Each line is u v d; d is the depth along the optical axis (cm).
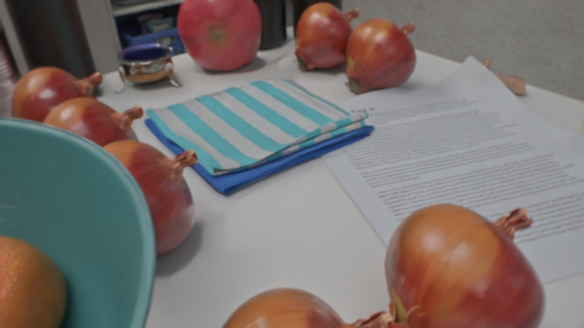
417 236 22.7
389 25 48.6
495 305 20.5
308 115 46.5
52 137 22.7
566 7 152.1
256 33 56.3
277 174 39.7
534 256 30.6
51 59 48.8
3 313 19.1
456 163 40.0
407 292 22.4
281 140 42.5
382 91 51.0
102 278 21.5
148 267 14.9
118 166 19.9
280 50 65.4
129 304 17.5
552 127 43.9
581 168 38.7
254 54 58.3
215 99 50.4
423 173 38.9
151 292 13.9
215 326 27.0
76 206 22.6
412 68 49.8
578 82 157.2
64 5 47.4
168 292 29.2
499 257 20.9
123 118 36.1
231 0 53.4
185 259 31.6
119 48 197.6
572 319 26.6
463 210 23.1
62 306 21.5
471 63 51.4
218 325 27.0
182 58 64.1
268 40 64.5
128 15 236.8
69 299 23.3
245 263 31.1
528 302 20.8
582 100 158.2
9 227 25.2
